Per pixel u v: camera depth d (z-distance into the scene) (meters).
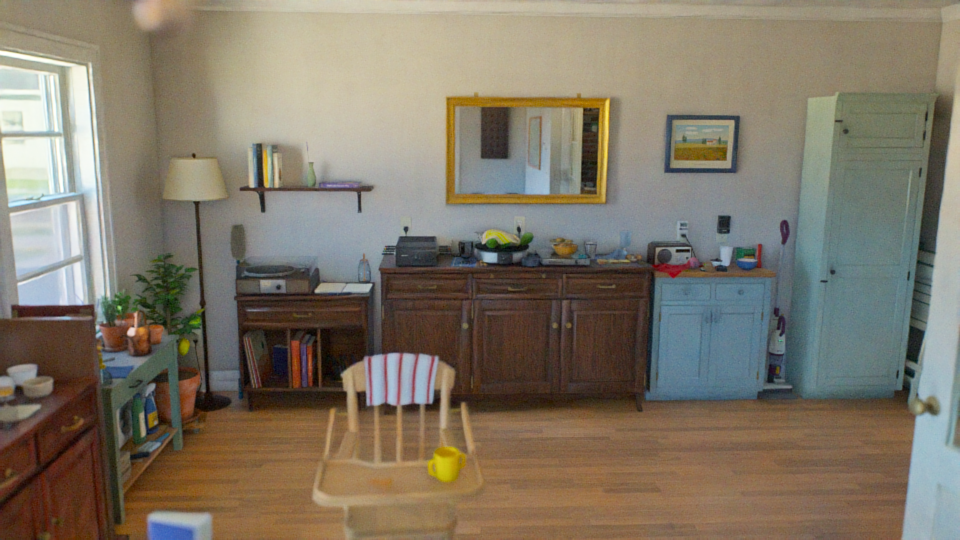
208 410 4.624
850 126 4.544
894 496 3.620
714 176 4.930
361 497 1.943
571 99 4.755
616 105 4.813
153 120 4.639
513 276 4.450
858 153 4.569
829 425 4.487
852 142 4.555
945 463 2.147
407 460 3.970
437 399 4.867
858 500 3.578
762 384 4.817
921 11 4.759
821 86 4.861
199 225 4.542
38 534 2.360
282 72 4.667
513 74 4.744
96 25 3.862
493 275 4.422
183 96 4.661
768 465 3.944
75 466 2.610
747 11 4.716
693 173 4.919
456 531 3.275
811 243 4.802
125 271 4.215
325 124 4.737
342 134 4.754
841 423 4.519
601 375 4.592
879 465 3.955
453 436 2.389
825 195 4.628
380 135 4.768
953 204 2.099
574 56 4.744
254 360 4.558
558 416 4.595
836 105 4.509
